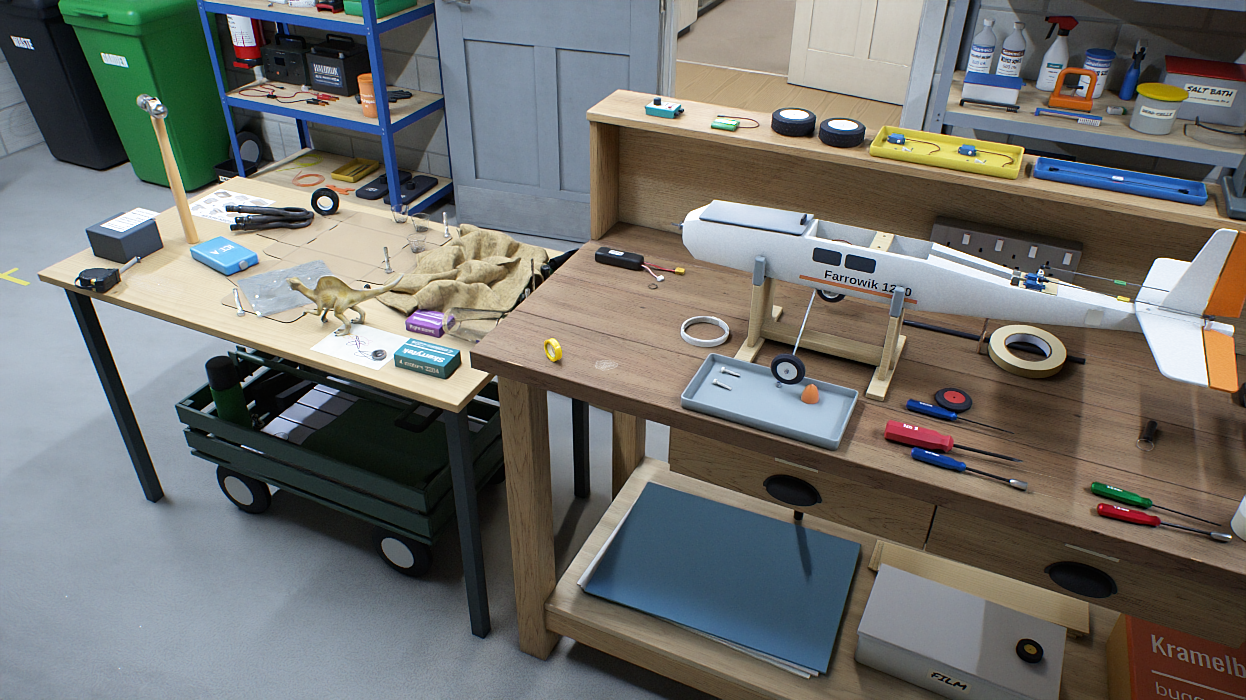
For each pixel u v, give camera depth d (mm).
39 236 3962
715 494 2361
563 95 3613
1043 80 2853
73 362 3173
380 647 2194
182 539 2482
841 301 1821
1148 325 1334
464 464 1901
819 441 1438
